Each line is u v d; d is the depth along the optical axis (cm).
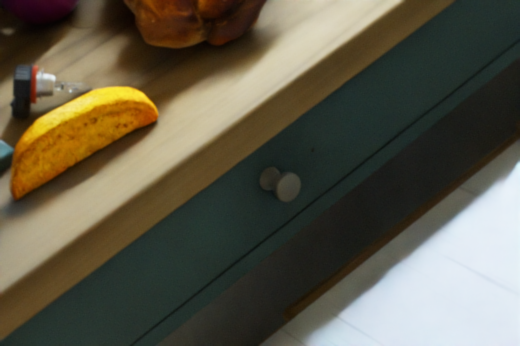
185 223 88.3
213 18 92.7
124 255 85.9
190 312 91.1
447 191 150.6
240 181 90.2
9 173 89.4
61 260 79.5
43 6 104.6
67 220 81.8
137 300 87.7
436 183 174.1
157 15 91.4
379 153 98.1
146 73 94.9
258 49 92.1
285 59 89.5
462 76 101.1
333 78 89.0
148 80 93.8
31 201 85.3
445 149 173.2
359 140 96.2
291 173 89.8
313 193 94.9
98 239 80.8
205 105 88.0
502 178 92.6
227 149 85.1
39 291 79.2
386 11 90.4
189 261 89.5
